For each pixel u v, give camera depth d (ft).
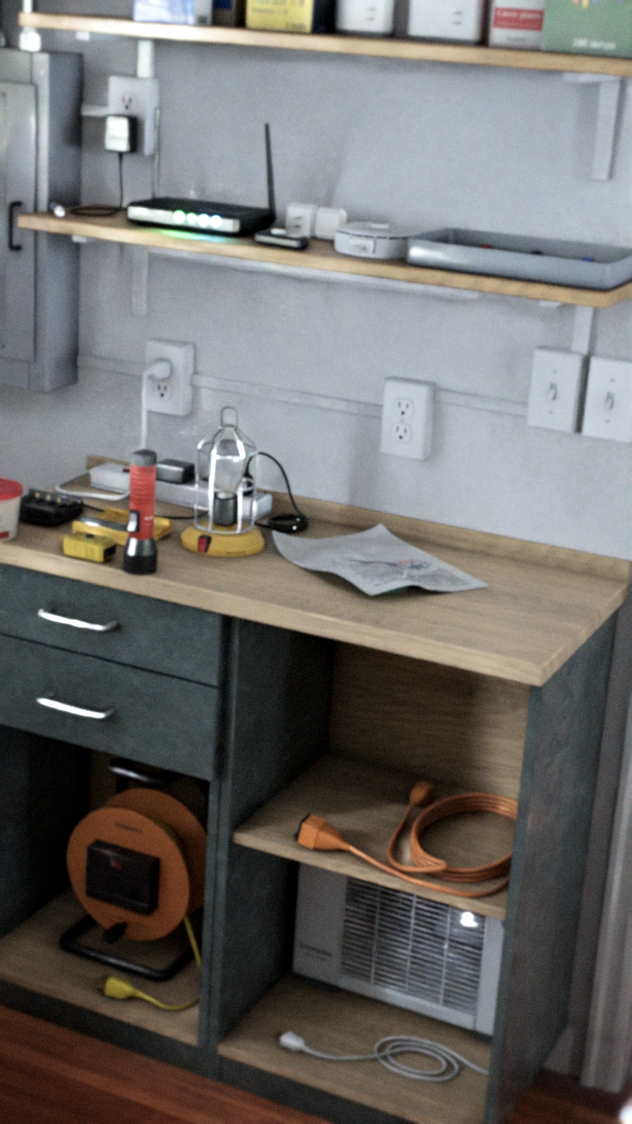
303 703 8.878
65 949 9.419
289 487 8.902
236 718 8.161
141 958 9.424
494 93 8.027
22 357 9.157
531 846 7.738
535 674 7.233
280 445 9.015
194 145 8.771
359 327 8.639
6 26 9.065
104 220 8.501
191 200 8.574
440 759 9.024
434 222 8.321
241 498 8.312
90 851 9.240
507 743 8.827
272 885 8.972
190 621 8.023
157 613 8.093
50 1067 9.032
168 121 8.799
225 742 8.200
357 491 8.889
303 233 8.349
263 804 8.657
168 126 8.807
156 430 9.323
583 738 8.252
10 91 8.756
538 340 8.250
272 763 8.660
